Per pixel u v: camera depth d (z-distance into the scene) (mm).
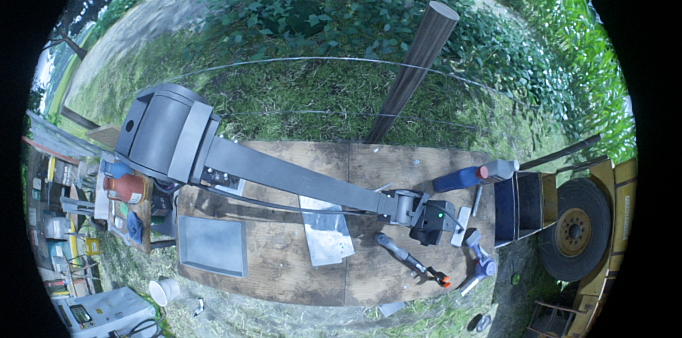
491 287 1227
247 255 578
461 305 1206
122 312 591
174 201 966
